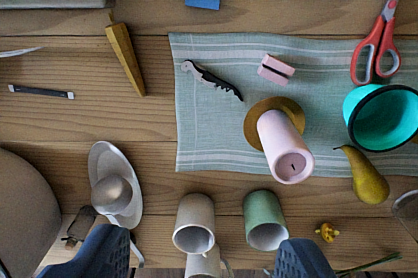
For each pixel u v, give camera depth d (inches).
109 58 16.74
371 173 18.56
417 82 17.04
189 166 20.64
